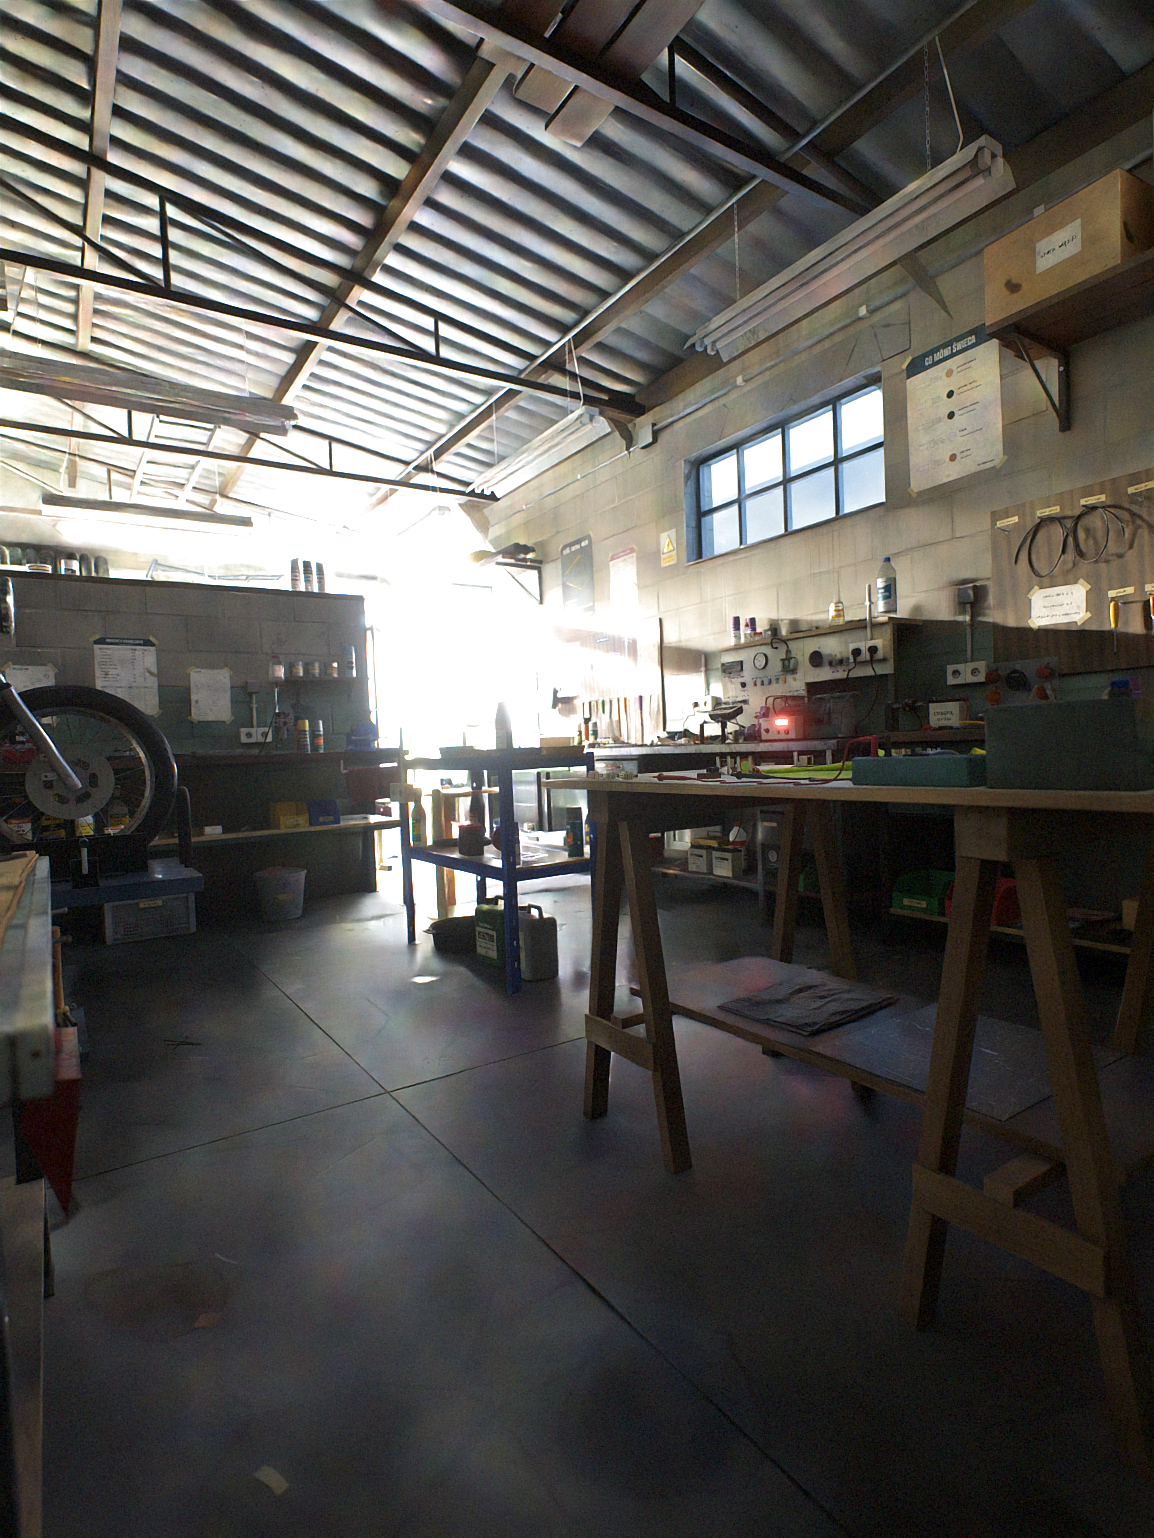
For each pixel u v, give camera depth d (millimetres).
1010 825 986
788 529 4379
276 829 4255
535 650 6472
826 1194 1531
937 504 3532
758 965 2019
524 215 3878
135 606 4418
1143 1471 926
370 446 6549
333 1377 1130
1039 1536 867
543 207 3776
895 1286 1269
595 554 5708
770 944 3406
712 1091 2001
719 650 4353
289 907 4346
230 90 3326
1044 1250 996
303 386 5668
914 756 1140
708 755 4666
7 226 4245
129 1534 912
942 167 2458
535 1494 940
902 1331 1173
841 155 3360
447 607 7822
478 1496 941
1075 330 2902
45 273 3441
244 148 3584
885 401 3719
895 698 3511
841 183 3263
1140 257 2494
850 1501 916
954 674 3477
